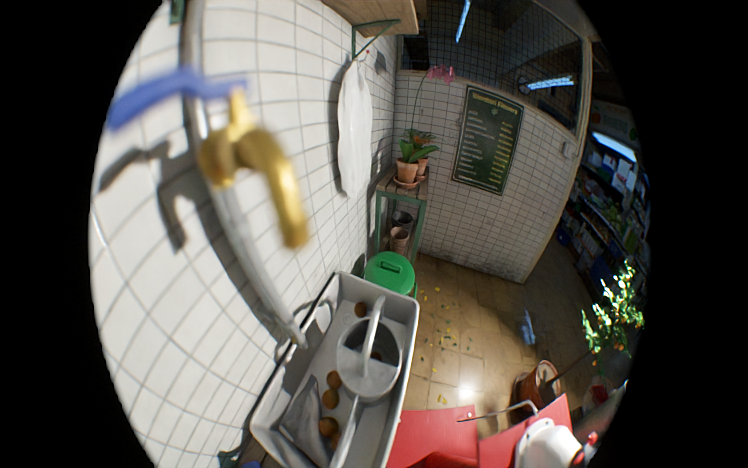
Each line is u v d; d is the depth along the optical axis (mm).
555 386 330
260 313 273
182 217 113
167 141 69
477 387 645
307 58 241
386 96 774
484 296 1109
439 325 971
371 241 1076
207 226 154
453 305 1077
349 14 258
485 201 1018
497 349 782
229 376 192
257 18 107
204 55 69
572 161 485
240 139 67
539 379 414
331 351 514
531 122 593
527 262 1036
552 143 553
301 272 405
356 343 511
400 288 664
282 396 330
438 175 1094
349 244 705
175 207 101
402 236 1013
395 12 245
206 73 86
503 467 85
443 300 1115
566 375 406
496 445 123
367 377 307
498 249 1135
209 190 136
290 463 179
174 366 83
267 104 203
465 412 555
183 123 84
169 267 97
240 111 68
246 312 242
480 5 1070
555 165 599
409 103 925
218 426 134
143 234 55
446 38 1815
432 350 853
